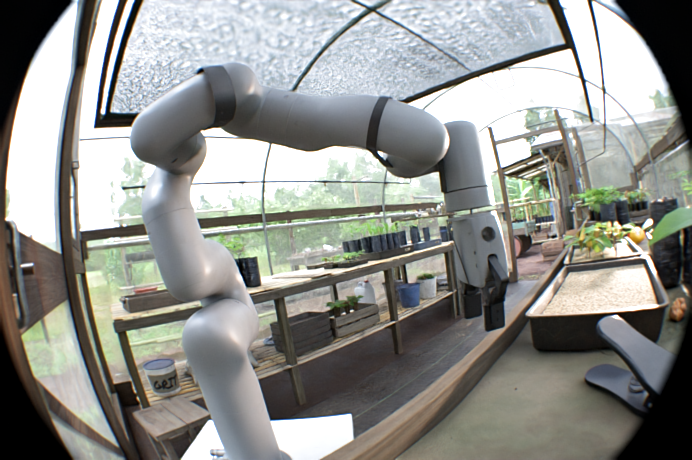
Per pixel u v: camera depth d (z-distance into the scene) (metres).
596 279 0.514
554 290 0.532
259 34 1.204
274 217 2.880
